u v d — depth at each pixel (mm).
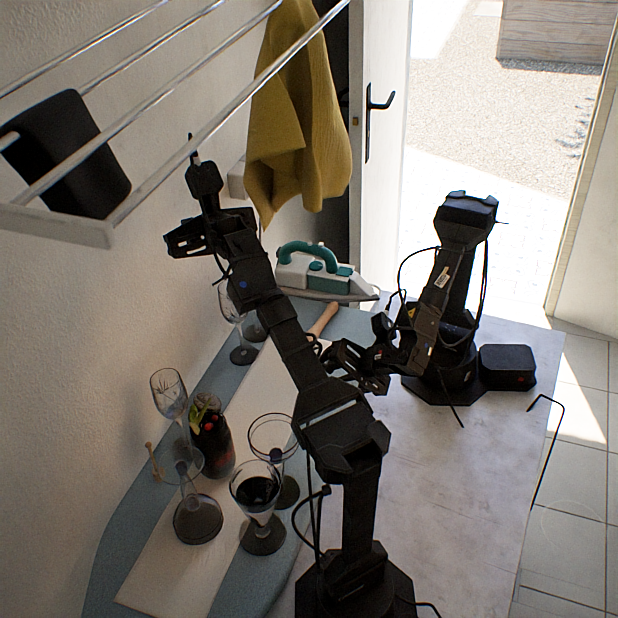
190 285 1344
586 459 2221
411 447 1287
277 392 1367
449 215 1148
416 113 4494
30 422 946
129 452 1238
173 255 959
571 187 3614
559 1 4790
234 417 1320
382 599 976
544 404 1353
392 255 2700
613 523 2032
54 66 745
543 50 5049
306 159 1007
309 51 974
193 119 1227
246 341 1499
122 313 1122
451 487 1212
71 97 650
